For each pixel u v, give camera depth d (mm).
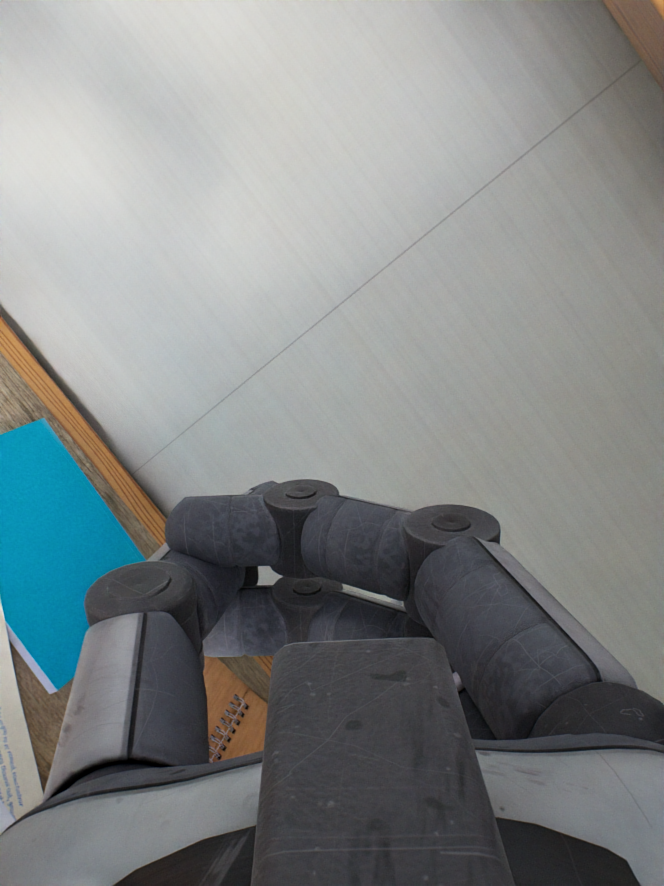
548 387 499
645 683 575
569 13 396
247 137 508
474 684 91
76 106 553
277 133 497
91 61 530
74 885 54
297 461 620
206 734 99
